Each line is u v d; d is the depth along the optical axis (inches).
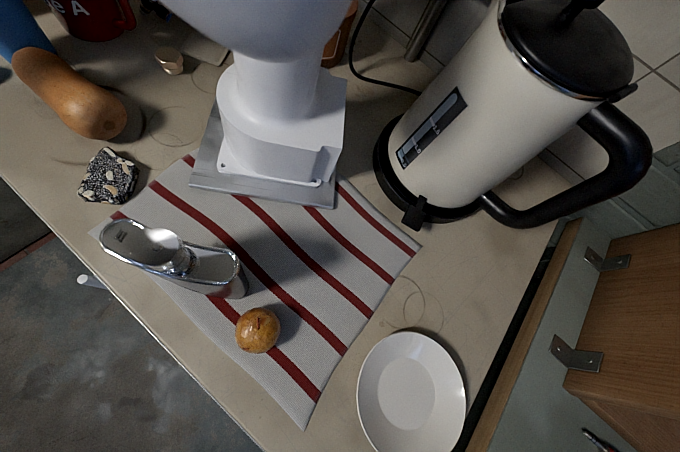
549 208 10.95
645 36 12.60
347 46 18.86
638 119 14.58
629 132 8.13
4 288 37.34
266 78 9.02
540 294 17.47
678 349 11.88
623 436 14.21
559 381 14.75
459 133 10.38
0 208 32.90
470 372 12.66
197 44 15.66
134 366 37.45
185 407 37.09
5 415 33.02
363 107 17.14
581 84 7.60
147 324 10.55
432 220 14.70
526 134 9.27
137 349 38.20
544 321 15.88
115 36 14.70
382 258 13.67
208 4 3.61
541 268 22.35
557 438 13.63
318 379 11.12
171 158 13.15
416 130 12.11
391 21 19.58
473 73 9.20
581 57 7.71
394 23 19.54
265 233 12.82
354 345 11.95
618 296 15.85
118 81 13.99
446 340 12.95
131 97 13.83
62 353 36.26
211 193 12.93
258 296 11.76
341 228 13.78
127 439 34.67
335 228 13.71
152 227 11.79
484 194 13.45
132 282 10.93
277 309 11.74
